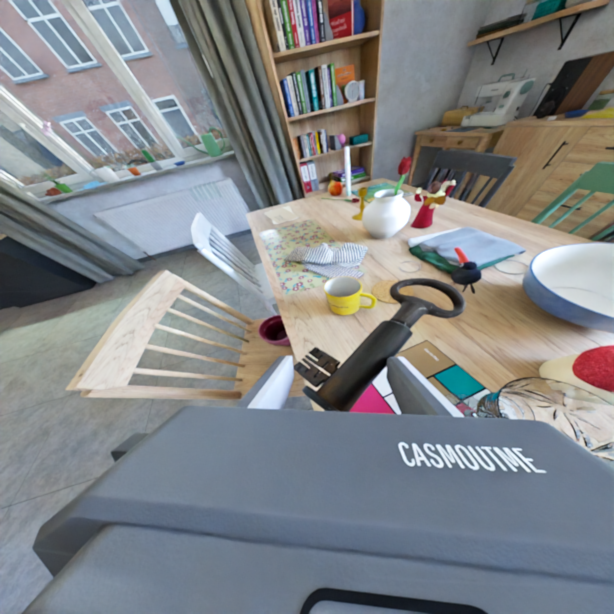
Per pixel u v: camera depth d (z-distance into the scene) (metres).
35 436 1.070
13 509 0.853
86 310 1.874
